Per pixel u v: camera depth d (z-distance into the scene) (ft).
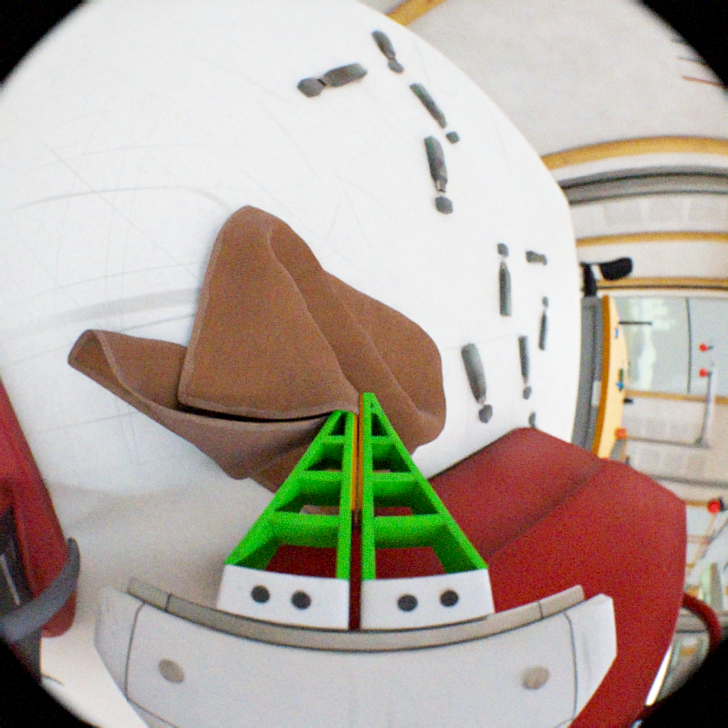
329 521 0.211
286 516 0.212
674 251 6.541
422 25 2.448
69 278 0.226
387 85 0.519
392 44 0.525
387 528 0.210
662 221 5.408
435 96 0.635
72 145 0.170
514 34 2.040
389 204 0.534
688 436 8.838
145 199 0.279
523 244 0.934
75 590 0.171
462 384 0.696
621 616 0.165
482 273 0.742
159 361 0.288
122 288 0.280
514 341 0.873
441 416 0.507
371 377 0.414
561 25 1.239
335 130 0.448
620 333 4.734
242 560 0.179
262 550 0.207
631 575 0.228
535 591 0.273
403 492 0.260
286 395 0.341
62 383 0.229
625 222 6.767
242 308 0.347
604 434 3.281
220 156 0.334
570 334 1.368
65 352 0.232
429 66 0.628
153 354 0.281
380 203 0.521
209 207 0.339
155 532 0.302
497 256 0.798
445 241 0.641
